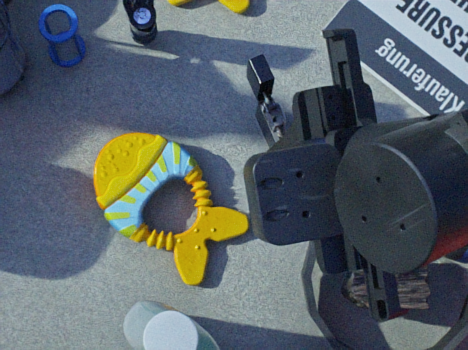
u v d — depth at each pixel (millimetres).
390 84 779
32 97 779
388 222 425
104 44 791
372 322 735
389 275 548
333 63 560
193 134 772
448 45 789
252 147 770
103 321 732
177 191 760
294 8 802
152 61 788
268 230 471
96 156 767
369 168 427
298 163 476
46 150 767
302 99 553
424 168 406
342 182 443
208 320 734
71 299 737
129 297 738
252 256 747
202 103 779
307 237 474
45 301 736
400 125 510
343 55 551
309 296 707
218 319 734
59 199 757
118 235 750
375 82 786
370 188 429
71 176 762
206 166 766
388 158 416
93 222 753
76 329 731
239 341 730
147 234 737
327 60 790
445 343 706
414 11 796
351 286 698
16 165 764
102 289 739
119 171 739
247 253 748
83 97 779
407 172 409
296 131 554
